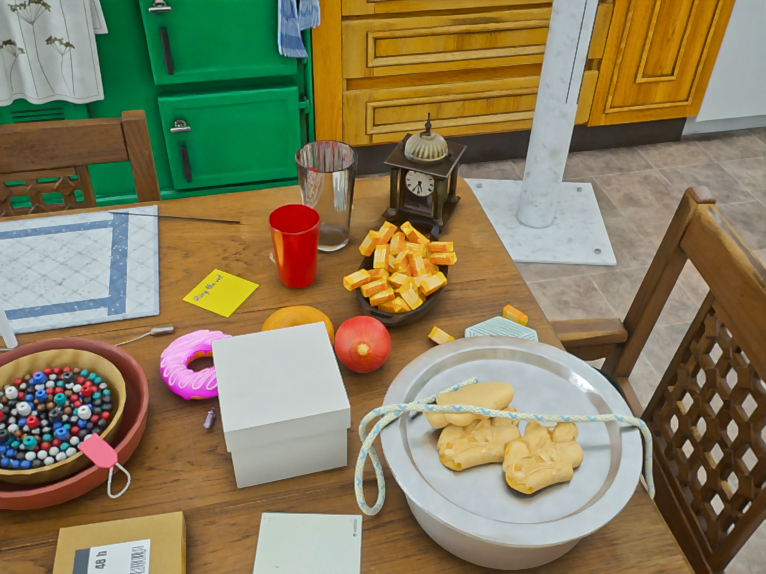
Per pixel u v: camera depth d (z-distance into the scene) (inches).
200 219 46.62
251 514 31.27
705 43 101.94
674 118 112.12
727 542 36.75
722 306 37.26
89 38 78.64
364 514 31.37
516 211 98.92
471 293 42.23
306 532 30.62
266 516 31.13
